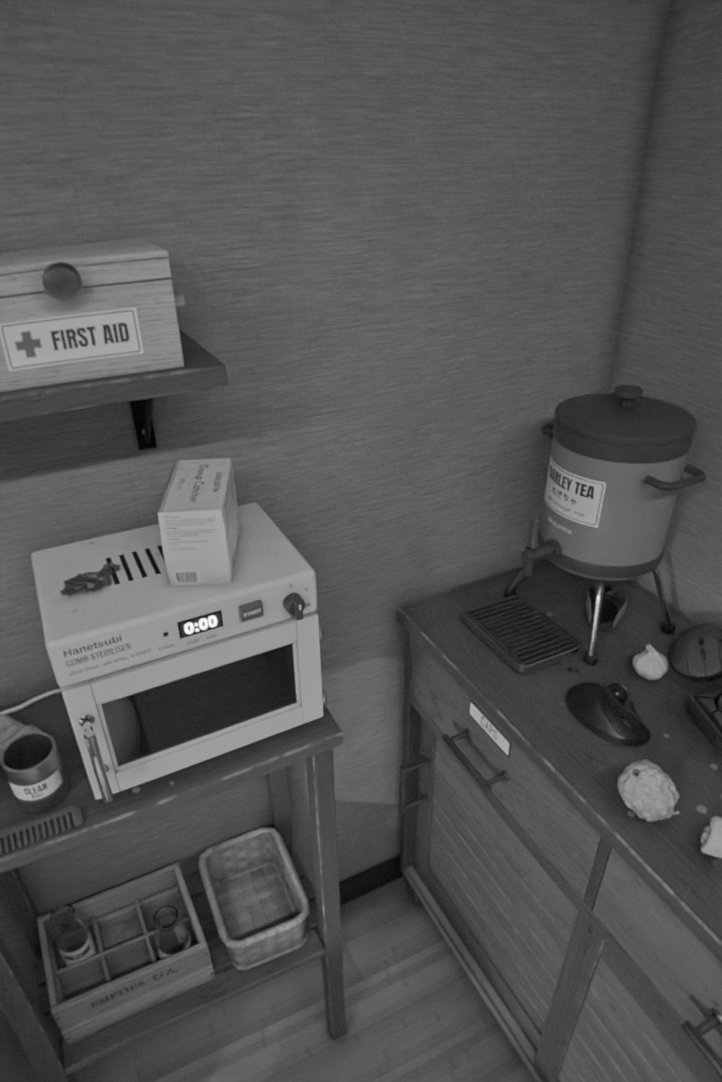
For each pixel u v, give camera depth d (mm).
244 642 826
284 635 849
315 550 1141
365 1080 1320
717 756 939
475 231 1005
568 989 1064
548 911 1116
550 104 963
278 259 899
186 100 768
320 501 1100
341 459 1081
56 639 722
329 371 1003
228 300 894
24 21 676
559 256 1089
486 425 1181
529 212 1029
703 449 1113
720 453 1086
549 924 1123
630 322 1182
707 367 1068
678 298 1083
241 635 826
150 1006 1115
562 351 1180
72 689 752
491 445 1207
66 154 742
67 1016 1032
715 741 947
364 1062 1348
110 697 778
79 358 682
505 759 1063
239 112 798
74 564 851
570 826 946
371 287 973
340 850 1558
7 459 863
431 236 978
